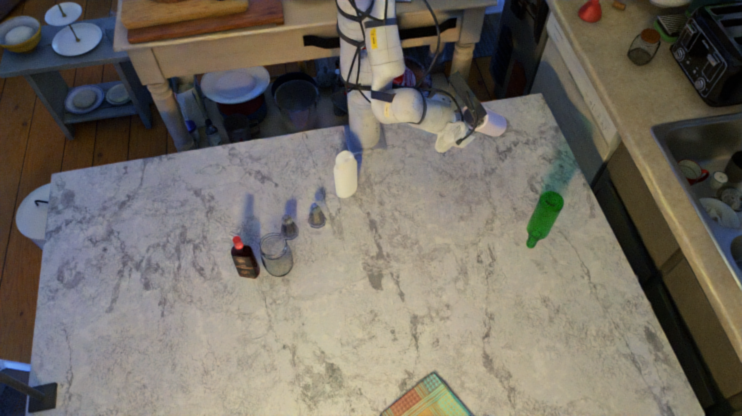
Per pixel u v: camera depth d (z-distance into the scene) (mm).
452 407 1281
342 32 1280
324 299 1438
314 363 1347
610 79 1818
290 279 1467
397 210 1586
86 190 1613
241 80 2522
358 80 1428
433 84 2777
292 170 1659
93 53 2449
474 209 1591
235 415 1280
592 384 1325
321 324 1401
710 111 1748
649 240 1690
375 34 1097
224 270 1479
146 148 2795
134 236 1532
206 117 2596
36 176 2696
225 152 1693
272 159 1680
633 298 1446
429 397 1294
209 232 1541
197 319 1404
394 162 1678
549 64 2216
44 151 2779
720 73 1663
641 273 1760
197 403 1293
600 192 1939
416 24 2107
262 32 1954
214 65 2086
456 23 2140
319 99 2496
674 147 1786
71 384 1312
